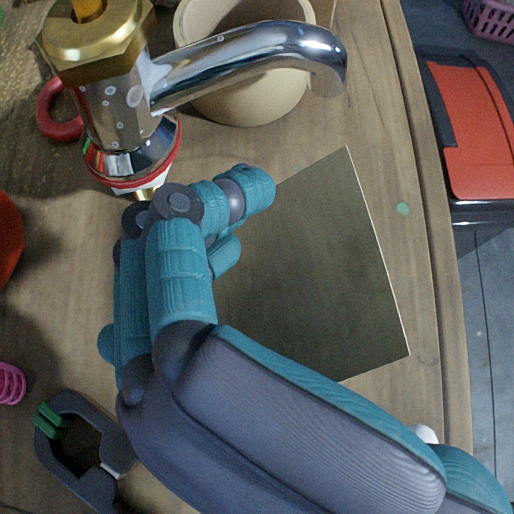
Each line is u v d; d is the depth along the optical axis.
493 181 0.730
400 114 0.284
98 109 0.161
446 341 0.234
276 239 0.193
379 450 0.077
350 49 0.302
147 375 0.096
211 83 0.176
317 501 0.078
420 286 0.245
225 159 0.268
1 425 0.212
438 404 0.223
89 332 0.232
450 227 0.258
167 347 0.082
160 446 0.089
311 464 0.076
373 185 0.265
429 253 0.254
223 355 0.080
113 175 0.195
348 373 0.162
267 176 0.129
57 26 0.133
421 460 0.079
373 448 0.077
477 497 0.078
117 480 0.193
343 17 0.313
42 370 0.224
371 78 0.293
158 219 0.101
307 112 0.281
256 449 0.077
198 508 0.108
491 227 0.790
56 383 0.222
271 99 0.256
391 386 0.226
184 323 0.085
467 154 0.741
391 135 0.278
